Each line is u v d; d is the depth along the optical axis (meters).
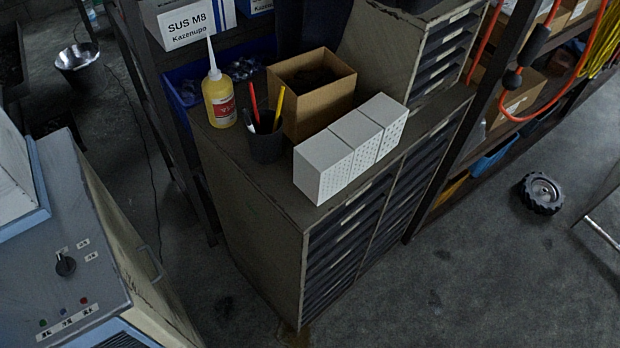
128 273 0.628
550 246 1.632
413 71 0.679
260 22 0.968
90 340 0.520
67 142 0.696
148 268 0.923
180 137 1.267
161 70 0.861
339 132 0.647
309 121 0.726
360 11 0.693
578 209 1.769
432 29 0.632
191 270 1.521
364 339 1.369
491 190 1.832
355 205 0.794
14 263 0.530
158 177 1.817
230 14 0.914
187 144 1.248
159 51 0.876
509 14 0.831
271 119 0.710
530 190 1.759
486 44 0.875
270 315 1.418
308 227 0.645
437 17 0.609
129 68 1.255
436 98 0.874
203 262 1.546
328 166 0.599
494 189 1.836
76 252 0.551
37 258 0.539
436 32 0.697
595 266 1.563
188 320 1.172
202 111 0.818
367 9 0.677
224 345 1.337
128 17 0.718
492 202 1.785
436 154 1.024
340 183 0.673
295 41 0.870
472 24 0.754
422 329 1.395
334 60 0.748
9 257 0.535
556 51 1.647
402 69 0.694
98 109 2.117
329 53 0.752
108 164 1.857
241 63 1.458
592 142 2.090
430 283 1.517
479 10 0.751
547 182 1.804
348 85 0.717
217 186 0.969
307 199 0.681
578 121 2.206
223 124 0.774
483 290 1.497
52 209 0.598
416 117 0.829
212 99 0.717
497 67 0.850
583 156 2.010
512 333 1.379
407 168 0.887
